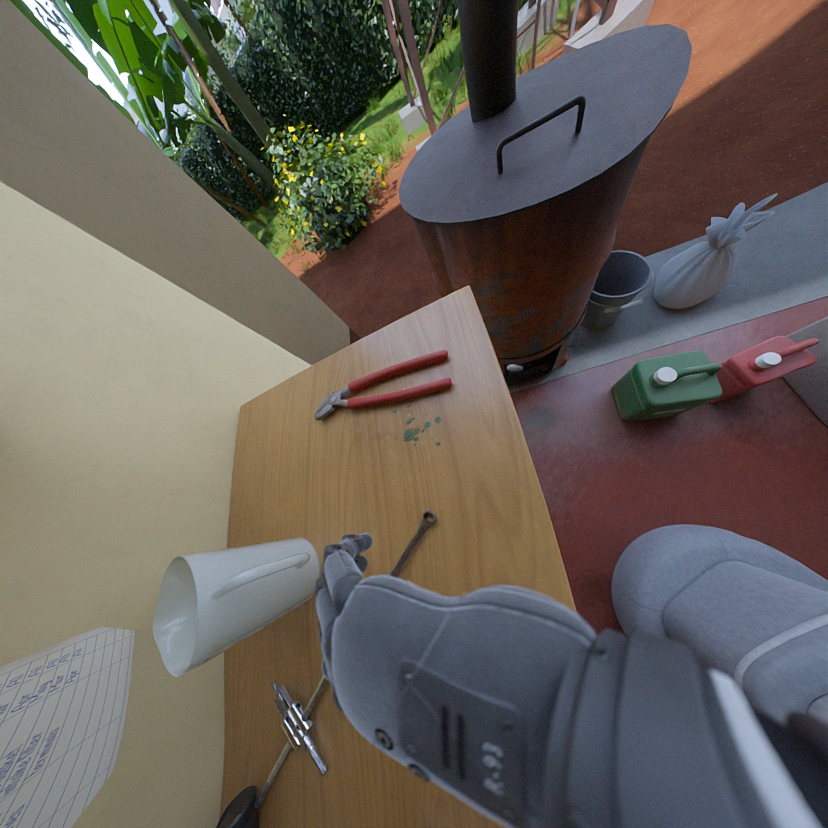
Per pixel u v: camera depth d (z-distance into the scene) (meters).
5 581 0.195
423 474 0.262
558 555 0.186
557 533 0.876
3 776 0.180
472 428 0.250
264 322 0.643
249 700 0.295
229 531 0.412
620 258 0.809
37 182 0.275
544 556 0.191
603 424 0.893
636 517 0.770
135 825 0.221
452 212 0.379
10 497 0.208
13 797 0.182
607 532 0.801
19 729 0.186
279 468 0.385
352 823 0.194
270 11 2.610
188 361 0.429
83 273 0.299
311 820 0.212
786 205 0.740
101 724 0.217
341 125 3.832
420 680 0.060
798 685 0.305
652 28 0.289
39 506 0.223
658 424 0.803
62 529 0.234
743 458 0.657
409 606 0.076
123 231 0.356
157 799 0.235
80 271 0.296
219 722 0.305
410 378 0.305
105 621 0.243
